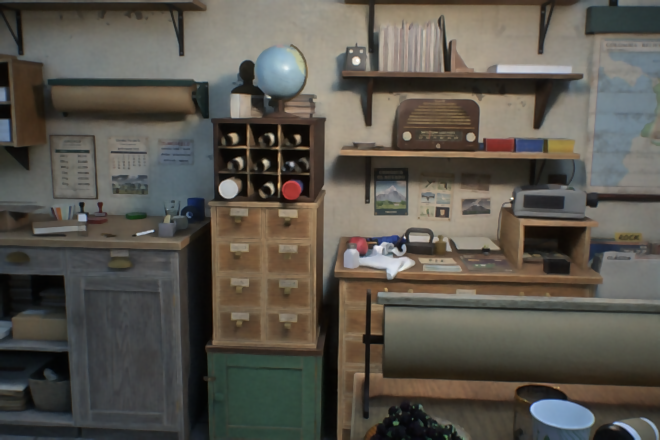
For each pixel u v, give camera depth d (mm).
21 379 2988
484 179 3112
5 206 2959
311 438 2725
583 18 2963
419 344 1047
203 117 3116
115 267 2641
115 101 2961
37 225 2781
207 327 3172
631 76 2971
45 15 3106
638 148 3019
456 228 3164
